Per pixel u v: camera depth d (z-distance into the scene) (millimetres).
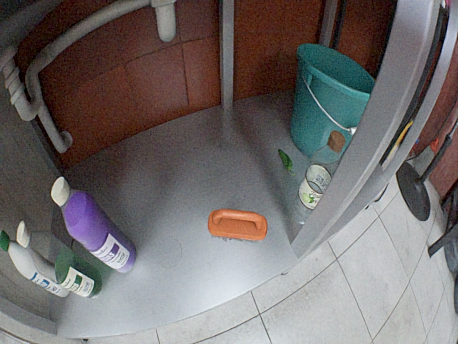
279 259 394
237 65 638
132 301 325
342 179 215
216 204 468
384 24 686
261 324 450
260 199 478
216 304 340
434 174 704
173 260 387
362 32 702
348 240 581
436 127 624
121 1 287
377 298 445
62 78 345
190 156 553
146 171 521
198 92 650
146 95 562
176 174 517
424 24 52
